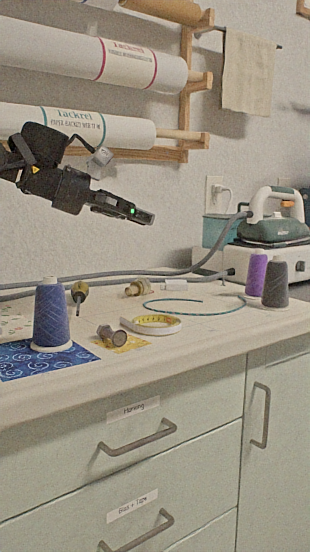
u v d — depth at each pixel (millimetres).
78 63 1008
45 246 1156
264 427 907
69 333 720
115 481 734
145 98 1265
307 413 1073
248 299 1027
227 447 898
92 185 1209
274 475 1030
